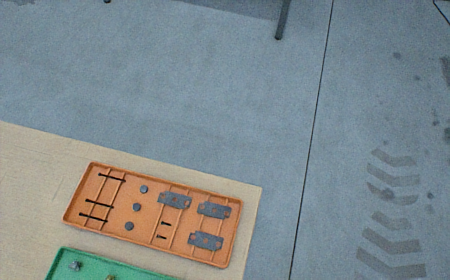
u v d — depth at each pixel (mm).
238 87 1770
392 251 1398
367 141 1641
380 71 1851
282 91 1767
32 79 1753
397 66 1872
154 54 1858
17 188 582
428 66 1879
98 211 565
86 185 585
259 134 1641
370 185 1533
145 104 1702
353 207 1482
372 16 2053
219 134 1634
